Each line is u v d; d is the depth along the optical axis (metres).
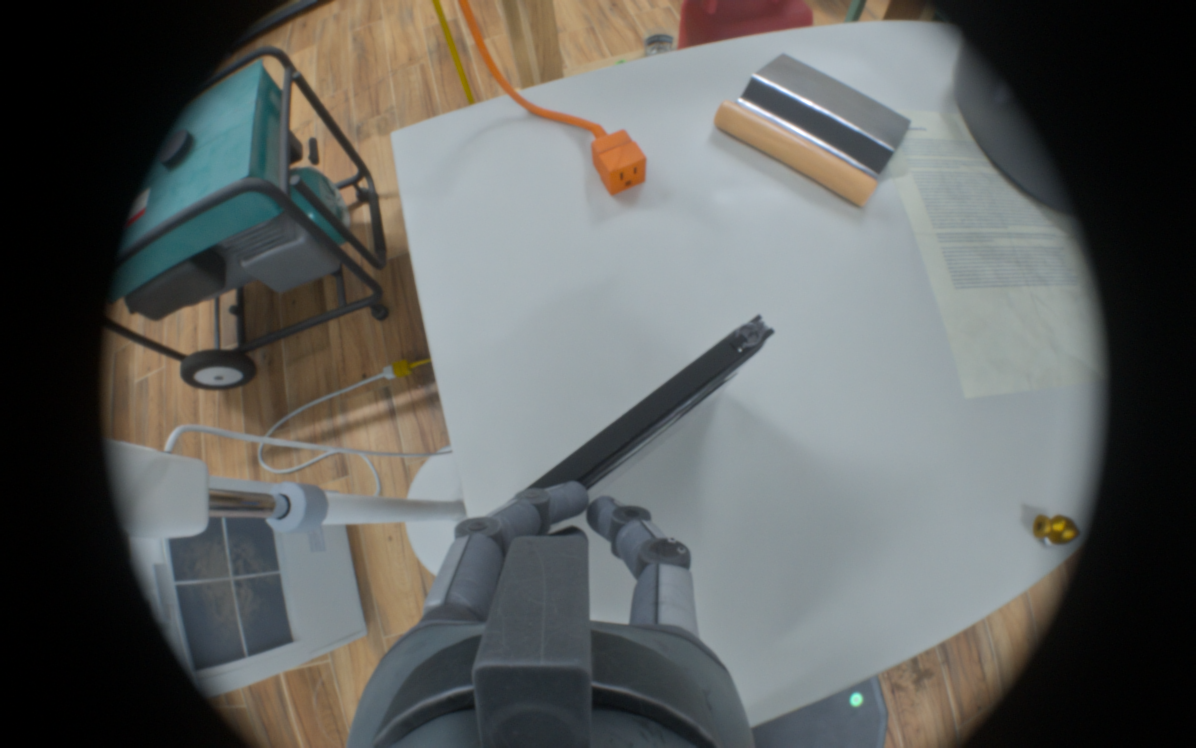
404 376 1.133
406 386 1.126
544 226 0.372
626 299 0.350
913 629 0.275
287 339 1.182
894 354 0.328
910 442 0.310
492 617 0.057
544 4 0.522
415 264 0.369
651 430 0.204
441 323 0.352
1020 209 0.360
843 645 0.276
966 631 0.900
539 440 0.323
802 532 0.297
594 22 1.470
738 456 0.313
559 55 0.601
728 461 0.313
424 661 0.072
